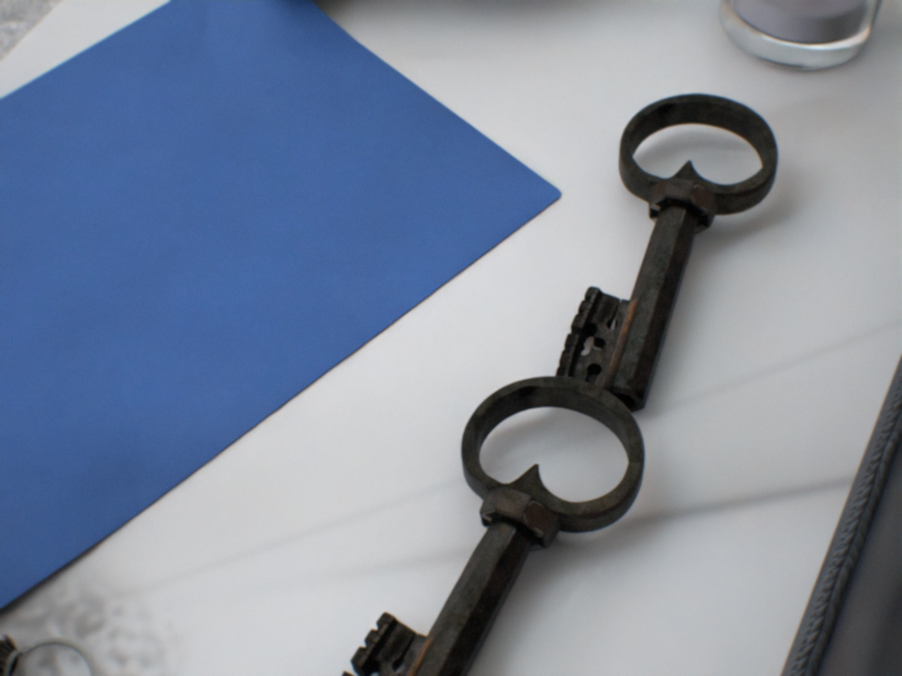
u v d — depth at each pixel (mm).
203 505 364
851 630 283
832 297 407
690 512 365
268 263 410
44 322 396
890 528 295
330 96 449
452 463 373
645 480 371
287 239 415
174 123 441
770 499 368
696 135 443
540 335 397
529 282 408
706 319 401
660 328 386
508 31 468
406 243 415
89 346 392
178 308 400
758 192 411
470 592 336
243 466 371
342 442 376
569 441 377
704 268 412
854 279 410
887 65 462
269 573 354
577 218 422
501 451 375
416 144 438
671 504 367
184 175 429
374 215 421
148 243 413
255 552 357
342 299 403
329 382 387
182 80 452
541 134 442
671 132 443
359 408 382
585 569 356
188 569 354
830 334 399
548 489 369
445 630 331
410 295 404
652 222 422
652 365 380
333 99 448
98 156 433
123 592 350
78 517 361
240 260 410
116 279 405
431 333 397
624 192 428
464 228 418
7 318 397
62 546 355
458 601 335
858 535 299
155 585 351
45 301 400
